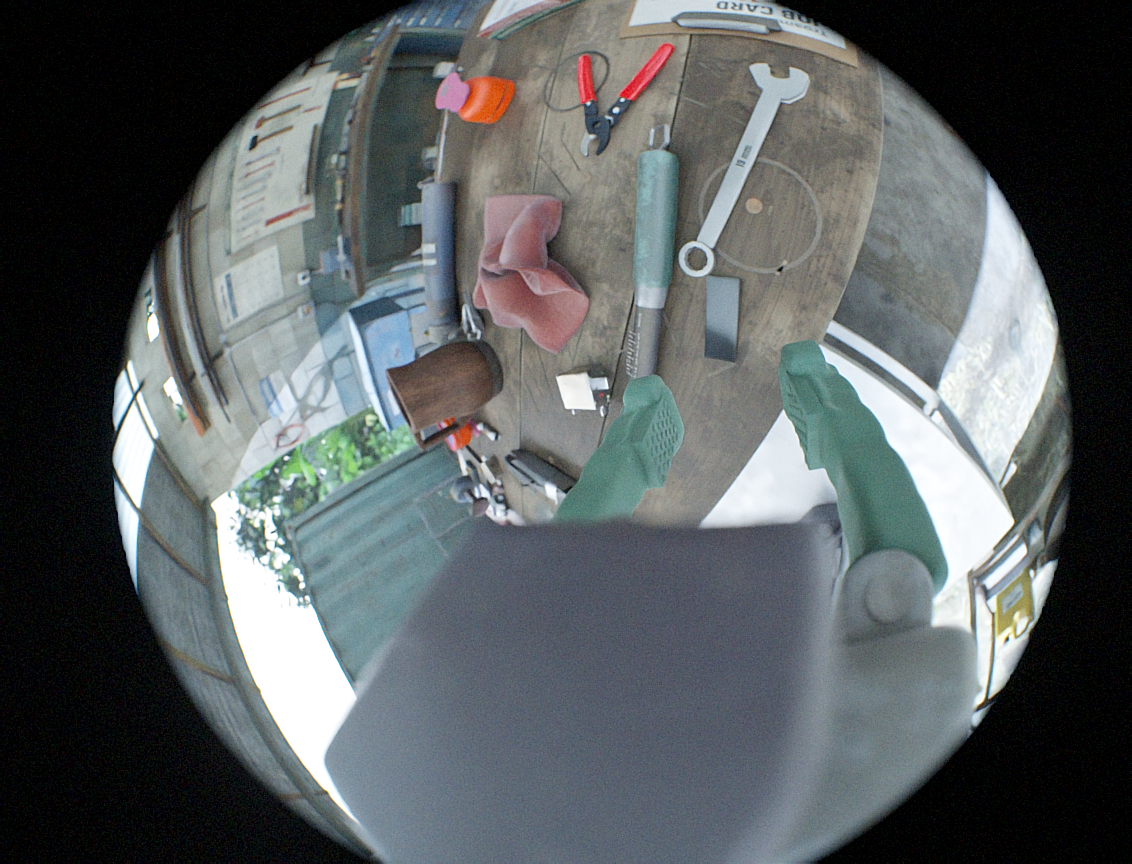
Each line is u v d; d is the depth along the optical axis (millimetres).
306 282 1151
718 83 89
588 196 231
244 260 635
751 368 220
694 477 314
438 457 2878
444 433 490
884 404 261
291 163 455
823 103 52
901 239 378
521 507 713
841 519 53
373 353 1454
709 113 116
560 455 478
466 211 355
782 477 422
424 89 700
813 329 169
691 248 199
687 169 162
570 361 363
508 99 188
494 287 306
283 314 1139
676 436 121
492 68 156
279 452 1552
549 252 300
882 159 246
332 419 1914
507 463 530
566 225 266
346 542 1982
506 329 423
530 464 505
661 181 160
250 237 567
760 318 195
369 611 1617
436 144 981
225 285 586
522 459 516
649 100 132
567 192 241
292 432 1612
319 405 1755
